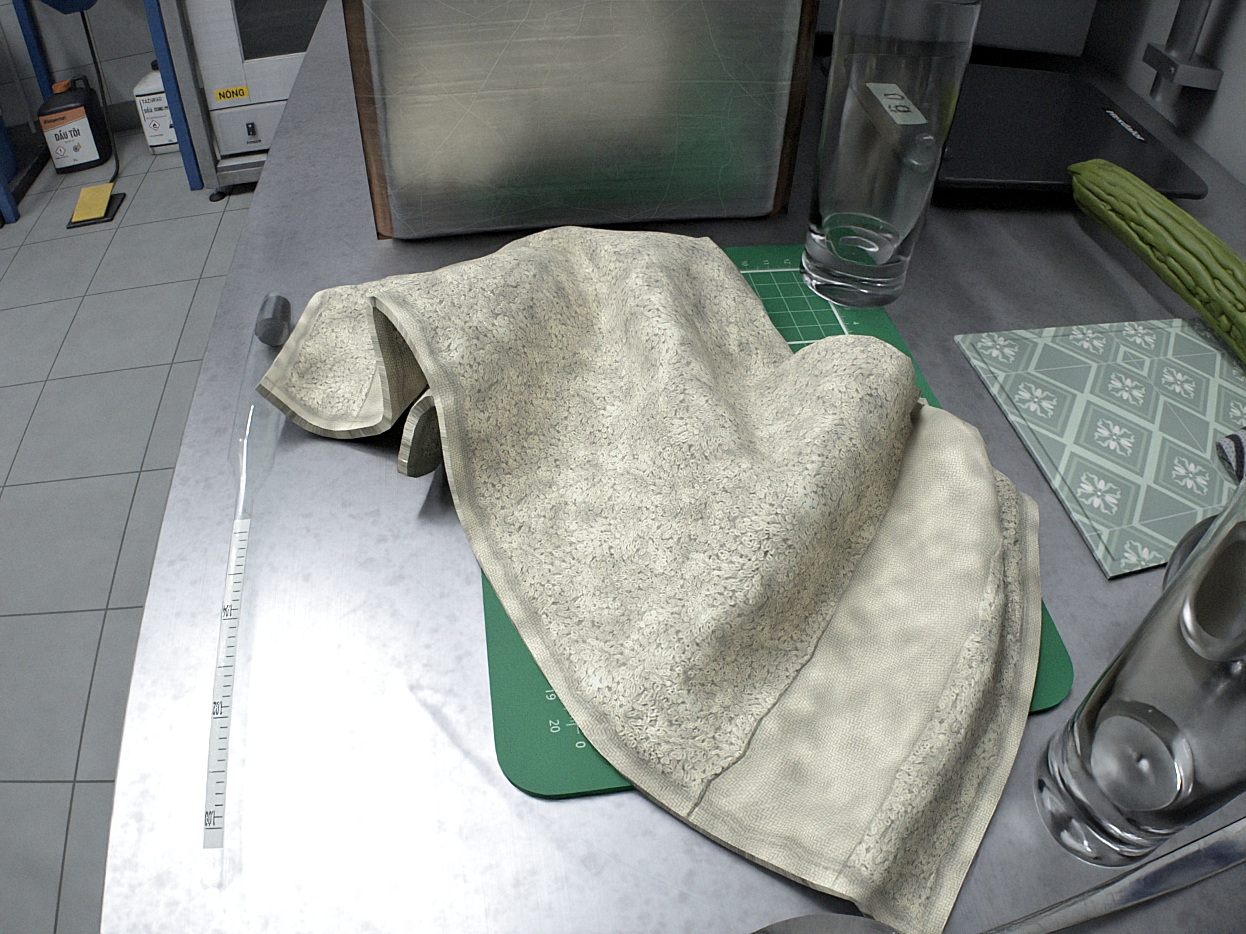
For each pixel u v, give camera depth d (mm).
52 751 1090
